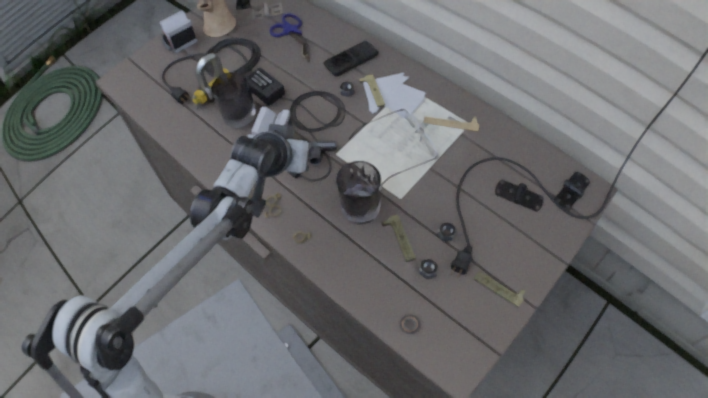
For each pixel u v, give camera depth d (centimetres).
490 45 116.3
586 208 100.5
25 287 159.8
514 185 103.7
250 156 71.9
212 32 130.8
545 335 144.8
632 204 116.7
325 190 105.7
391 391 131.2
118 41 221.5
